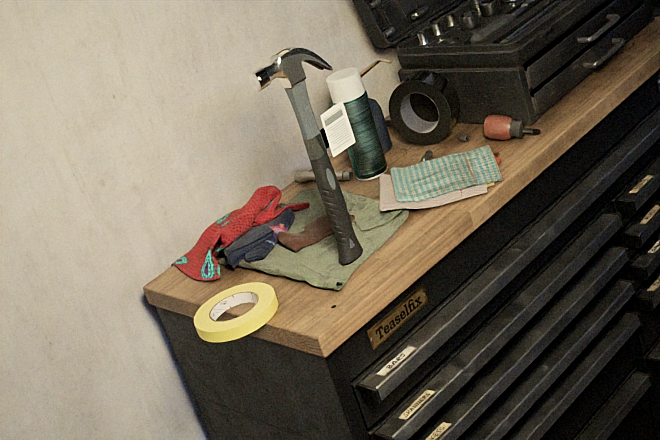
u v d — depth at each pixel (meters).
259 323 1.519
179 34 1.848
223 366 1.721
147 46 1.805
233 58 1.934
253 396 1.694
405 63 2.005
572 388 1.842
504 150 1.804
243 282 1.673
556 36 1.895
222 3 1.905
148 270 1.849
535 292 1.753
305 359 1.512
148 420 1.875
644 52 2.011
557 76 1.899
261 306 1.537
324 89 2.094
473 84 1.910
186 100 1.872
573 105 1.884
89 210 1.757
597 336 1.949
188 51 1.865
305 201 1.886
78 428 1.775
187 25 1.858
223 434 1.857
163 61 1.831
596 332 1.872
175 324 1.779
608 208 1.936
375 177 1.876
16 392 1.688
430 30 2.061
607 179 1.855
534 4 2.010
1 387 1.668
